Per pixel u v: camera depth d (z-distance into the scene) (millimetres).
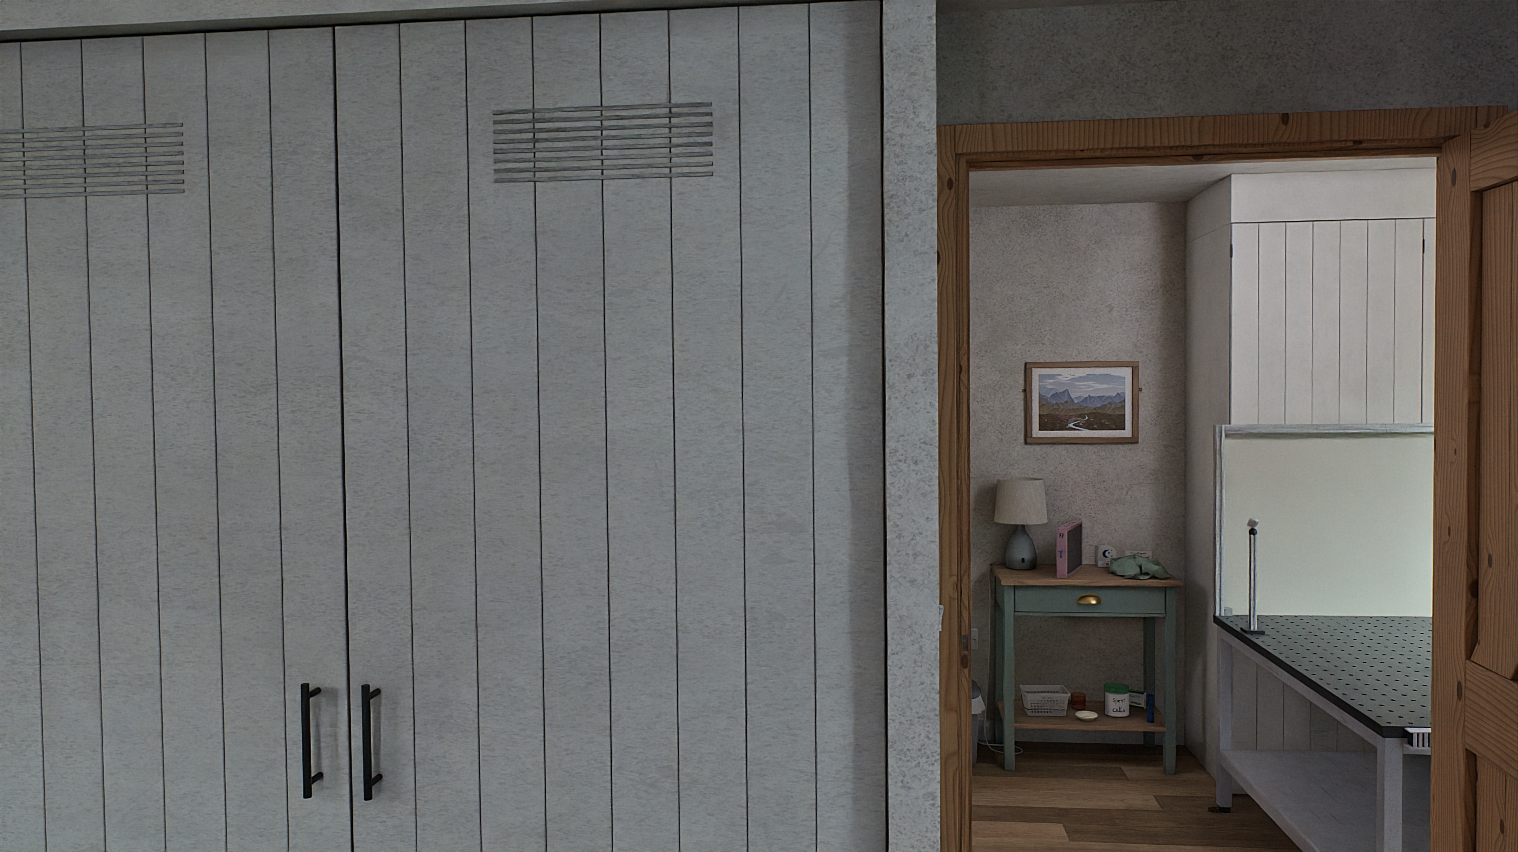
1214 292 4199
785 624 1537
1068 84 2207
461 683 1592
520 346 1566
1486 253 2006
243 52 1597
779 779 1545
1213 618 3939
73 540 1652
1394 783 2663
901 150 1460
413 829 1608
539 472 1570
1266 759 3795
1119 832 3753
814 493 1527
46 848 1677
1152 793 4105
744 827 1553
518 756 1586
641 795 1568
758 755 1547
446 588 1590
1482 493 2025
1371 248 3945
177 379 1625
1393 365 3950
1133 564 4344
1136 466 4643
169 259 1620
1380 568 3881
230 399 1617
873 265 1507
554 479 1567
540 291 1560
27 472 1657
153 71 1613
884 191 1469
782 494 1531
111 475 1642
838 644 1530
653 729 1563
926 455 1470
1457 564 2078
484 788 1594
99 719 1657
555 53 1546
